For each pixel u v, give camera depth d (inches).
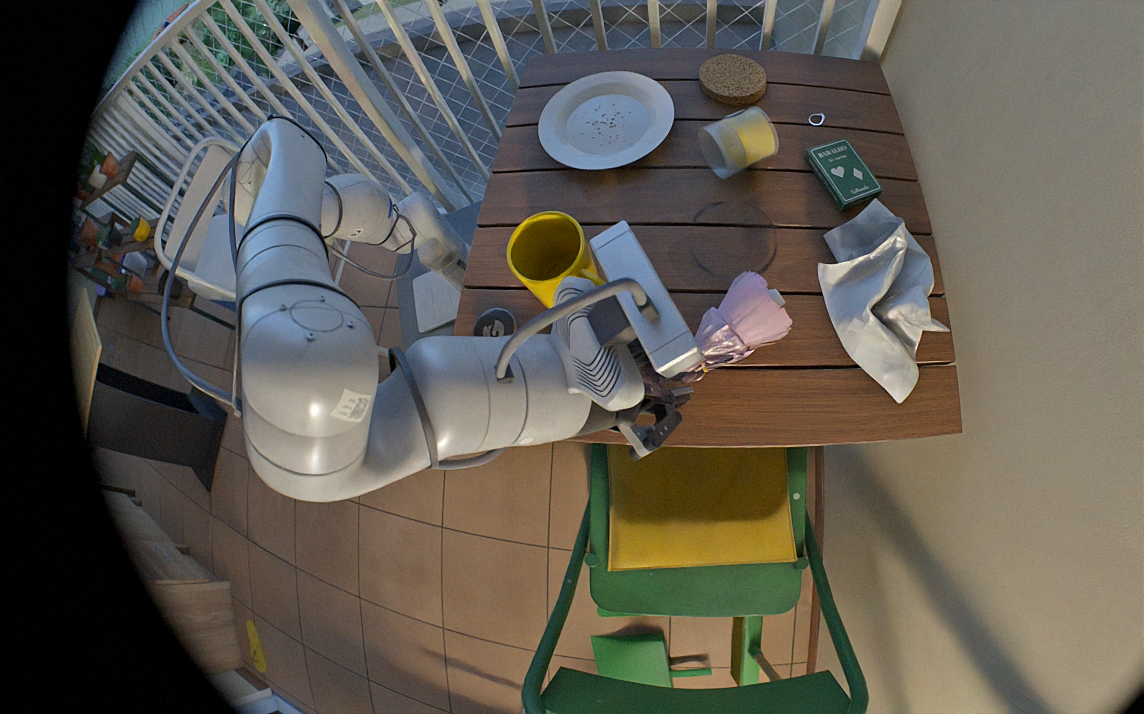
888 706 17.46
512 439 9.34
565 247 19.34
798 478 26.44
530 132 23.16
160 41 14.99
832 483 37.44
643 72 24.71
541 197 21.45
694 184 21.48
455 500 41.89
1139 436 7.59
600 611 35.59
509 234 20.70
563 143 22.04
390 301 51.00
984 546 14.44
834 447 38.03
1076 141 10.65
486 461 9.41
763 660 28.77
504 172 22.37
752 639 32.20
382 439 7.42
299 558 37.14
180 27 15.22
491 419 8.51
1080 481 9.81
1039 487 11.92
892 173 21.67
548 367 10.08
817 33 26.78
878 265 17.64
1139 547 6.29
